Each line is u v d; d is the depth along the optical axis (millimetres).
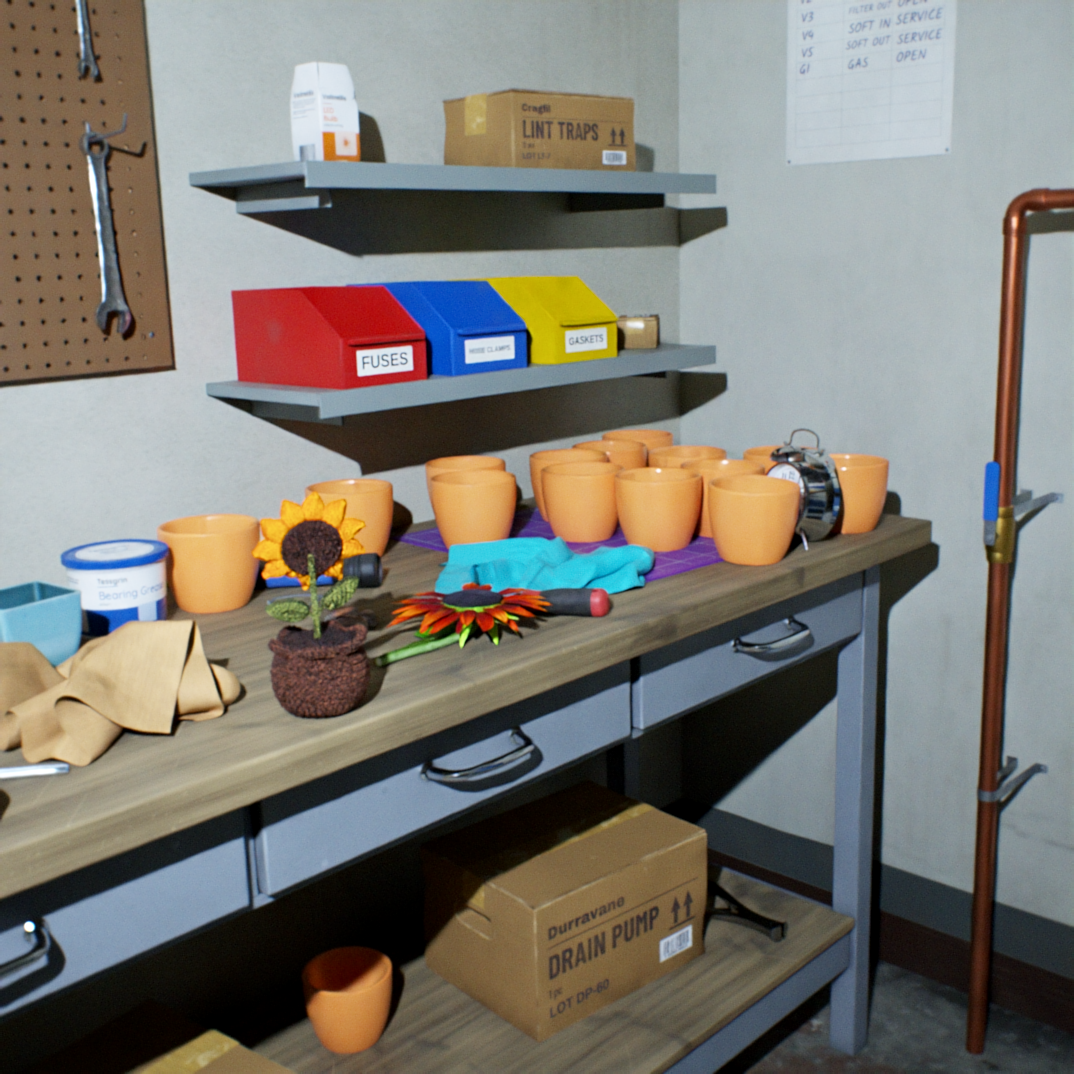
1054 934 2119
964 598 2129
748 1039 1855
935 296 2075
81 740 1083
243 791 1075
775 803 2469
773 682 2425
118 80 1547
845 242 2169
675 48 2325
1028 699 2082
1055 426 1977
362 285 1813
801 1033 2149
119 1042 1476
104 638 1221
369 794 1252
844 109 2126
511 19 2028
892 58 2055
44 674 1190
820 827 2406
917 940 2299
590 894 1760
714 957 1931
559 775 2341
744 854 2542
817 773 2390
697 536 1848
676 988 1853
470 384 1718
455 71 1958
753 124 2252
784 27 2179
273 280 1768
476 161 1857
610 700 1507
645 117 2289
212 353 1713
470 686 1255
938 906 2260
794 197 2221
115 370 1590
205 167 1672
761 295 2300
